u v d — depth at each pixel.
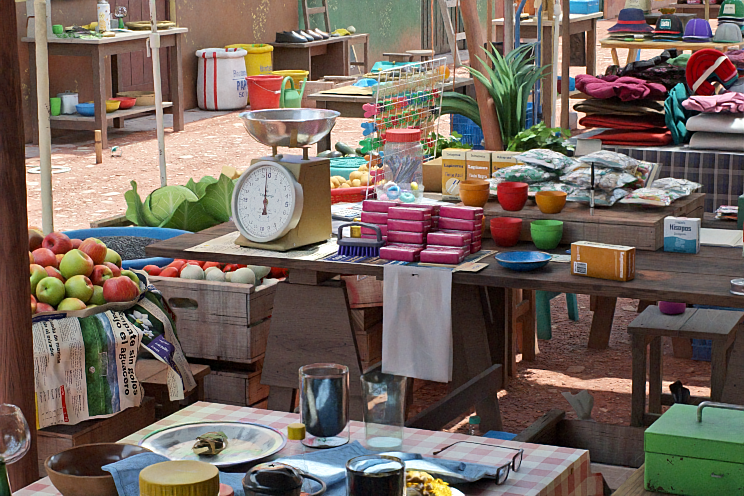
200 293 5.277
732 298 4.023
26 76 11.889
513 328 5.978
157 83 6.827
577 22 11.979
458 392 5.080
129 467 2.488
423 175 5.535
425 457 2.741
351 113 9.152
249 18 14.556
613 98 6.288
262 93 13.492
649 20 11.215
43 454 4.547
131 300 4.568
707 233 4.728
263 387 5.377
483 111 6.428
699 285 4.136
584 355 6.280
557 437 4.711
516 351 6.345
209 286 5.259
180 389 4.508
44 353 4.371
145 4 13.267
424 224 4.506
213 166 10.833
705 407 2.692
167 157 11.231
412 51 15.718
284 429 2.909
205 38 13.948
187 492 2.115
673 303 5.067
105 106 11.631
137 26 12.181
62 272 4.572
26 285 3.289
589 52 12.295
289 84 13.855
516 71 6.615
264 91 13.487
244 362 5.258
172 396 4.536
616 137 6.170
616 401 5.706
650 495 2.572
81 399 4.446
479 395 5.226
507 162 5.242
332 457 2.703
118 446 2.617
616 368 6.104
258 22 14.693
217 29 14.103
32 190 10.002
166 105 12.414
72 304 4.459
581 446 4.685
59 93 11.925
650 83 6.251
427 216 4.519
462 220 4.520
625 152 6.093
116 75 12.634
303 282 4.539
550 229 4.550
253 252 4.582
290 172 4.584
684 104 6.076
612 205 4.776
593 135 6.412
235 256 4.571
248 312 5.221
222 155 11.308
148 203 6.551
